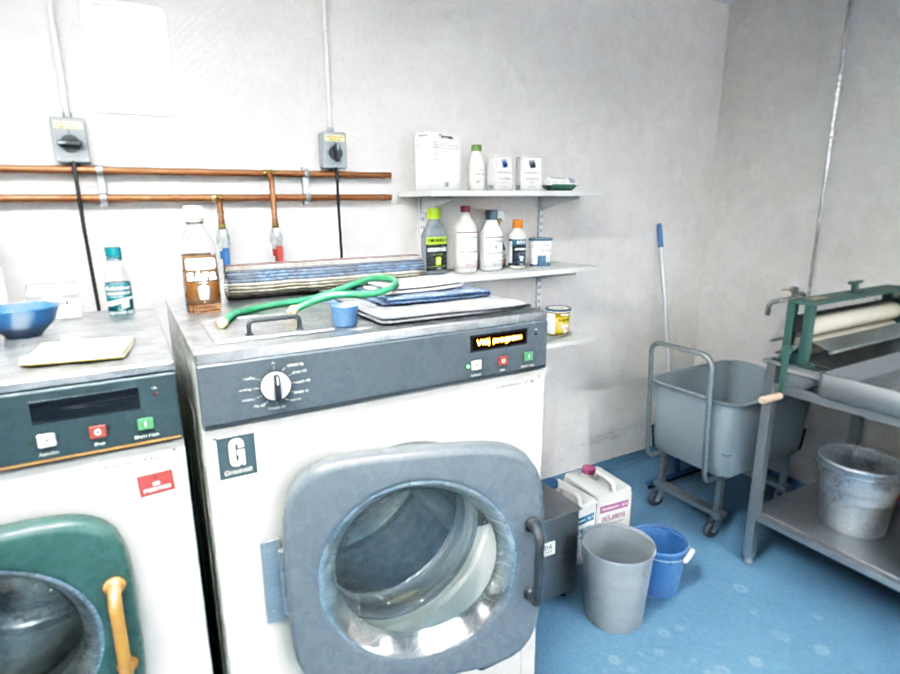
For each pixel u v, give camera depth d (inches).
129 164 68.84
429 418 50.75
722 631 76.85
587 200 105.25
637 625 76.90
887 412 70.51
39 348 43.13
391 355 47.25
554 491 84.92
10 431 37.22
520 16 90.82
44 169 63.48
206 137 72.33
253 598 45.86
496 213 87.99
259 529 44.93
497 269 89.94
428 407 50.46
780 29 105.35
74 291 55.44
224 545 43.78
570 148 100.93
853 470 79.63
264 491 44.50
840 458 88.52
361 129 81.88
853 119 96.85
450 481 45.80
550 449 113.43
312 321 49.17
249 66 73.12
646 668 70.87
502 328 52.35
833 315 82.51
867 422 100.66
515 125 94.41
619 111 104.74
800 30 102.40
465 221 85.07
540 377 56.26
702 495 112.17
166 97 69.28
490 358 52.36
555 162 99.93
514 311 54.61
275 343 42.88
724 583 86.44
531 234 100.51
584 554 77.27
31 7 61.57
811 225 104.78
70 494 39.97
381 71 81.62
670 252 119.14
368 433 48.01
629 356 119.35
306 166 79.13
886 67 91.93
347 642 47.32
